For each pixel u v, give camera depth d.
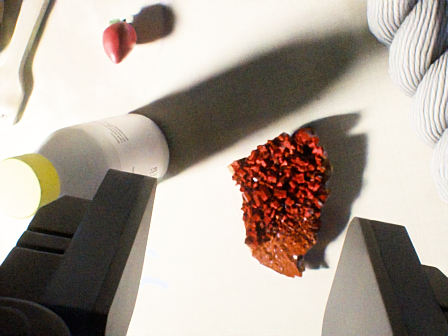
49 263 0.081
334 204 0.444
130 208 0.088
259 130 0.456
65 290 0.070
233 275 0.483
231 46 0.453
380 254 0.090
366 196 0.435
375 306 0.082
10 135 0.540
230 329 0.492
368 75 0.421
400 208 0.428
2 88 0.527
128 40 0.462
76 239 0.079
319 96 0.436
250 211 0.452
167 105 0.480
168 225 0.497
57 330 0.062
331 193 0.444
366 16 0.416
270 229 0.450
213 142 0.471
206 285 0.493
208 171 0.476
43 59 0.515
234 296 0.486
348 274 0.098
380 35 0.381
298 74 0.438
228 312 0.490
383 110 0.421
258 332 0.483
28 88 0.525
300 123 0.444
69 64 0.506
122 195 0.091
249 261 0.476
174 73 0.473
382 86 0.419
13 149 0.541
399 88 0.389
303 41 0.433
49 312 0.064
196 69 0.466
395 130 0.420
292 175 0.434
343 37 0.423
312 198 0.435
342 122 0.433
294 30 0.435
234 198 0.472
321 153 0.426
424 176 0.419
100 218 0.084
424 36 0.359
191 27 0.462
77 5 0.495
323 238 0.451
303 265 0.457
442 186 0.382
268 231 0.452
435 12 0.358
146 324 0.520
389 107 0.419
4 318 0.060
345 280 0.099
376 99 0.422
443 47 0.363
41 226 0.088
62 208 0.094
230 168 0.459
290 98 0.443
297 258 0.450
